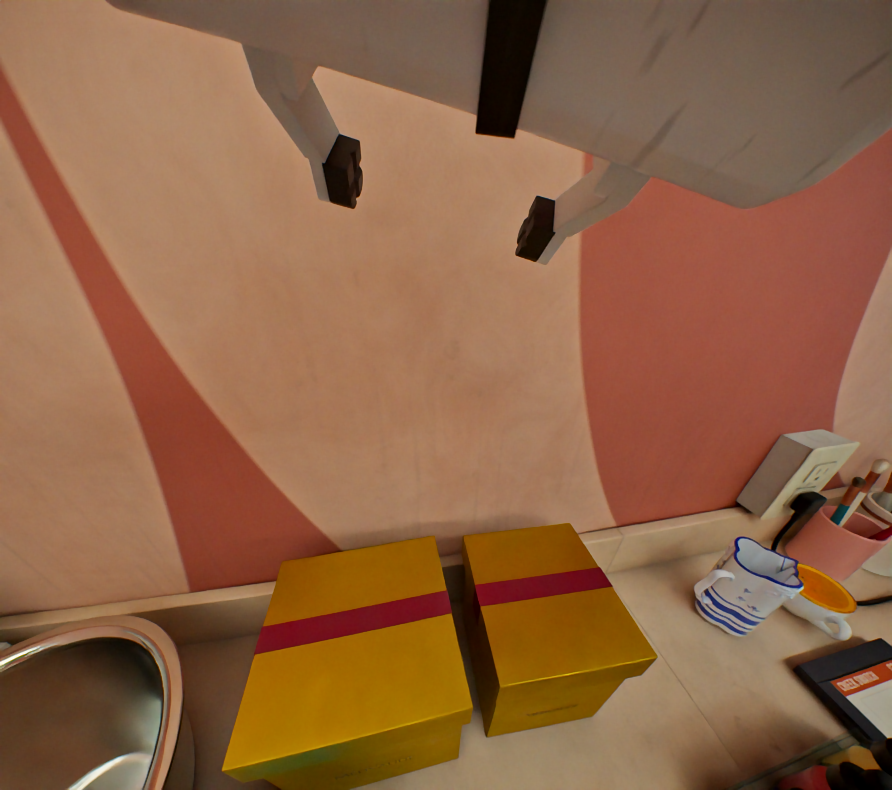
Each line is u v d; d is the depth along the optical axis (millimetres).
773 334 260
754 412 308
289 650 196
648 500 356
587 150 75
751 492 369
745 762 238
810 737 248
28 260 153
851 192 206
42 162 136
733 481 367
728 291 231
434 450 264
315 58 67
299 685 179
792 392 302
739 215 202
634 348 244
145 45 124
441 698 173
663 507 369
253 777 161
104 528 250
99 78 126
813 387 304
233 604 302
